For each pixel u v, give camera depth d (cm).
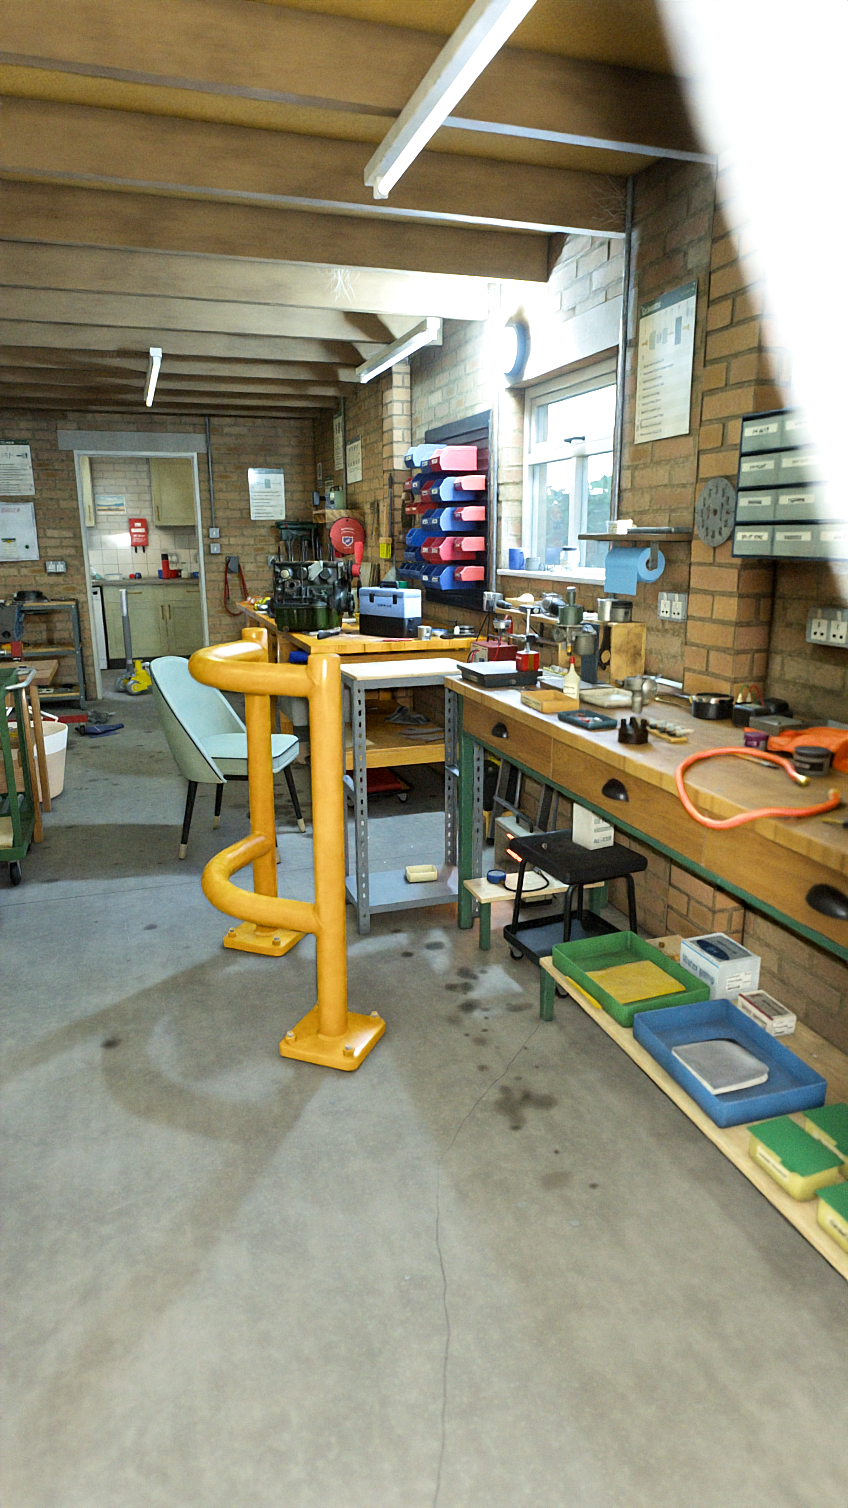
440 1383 144.6
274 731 597.3
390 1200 184.4
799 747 173.6
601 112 212.2
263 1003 262.3
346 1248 172.1
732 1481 129.2
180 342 463.7
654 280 271.9
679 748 193.4
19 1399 142.2
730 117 16.8
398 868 367.4
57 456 697.2
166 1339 152.8
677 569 273.1
